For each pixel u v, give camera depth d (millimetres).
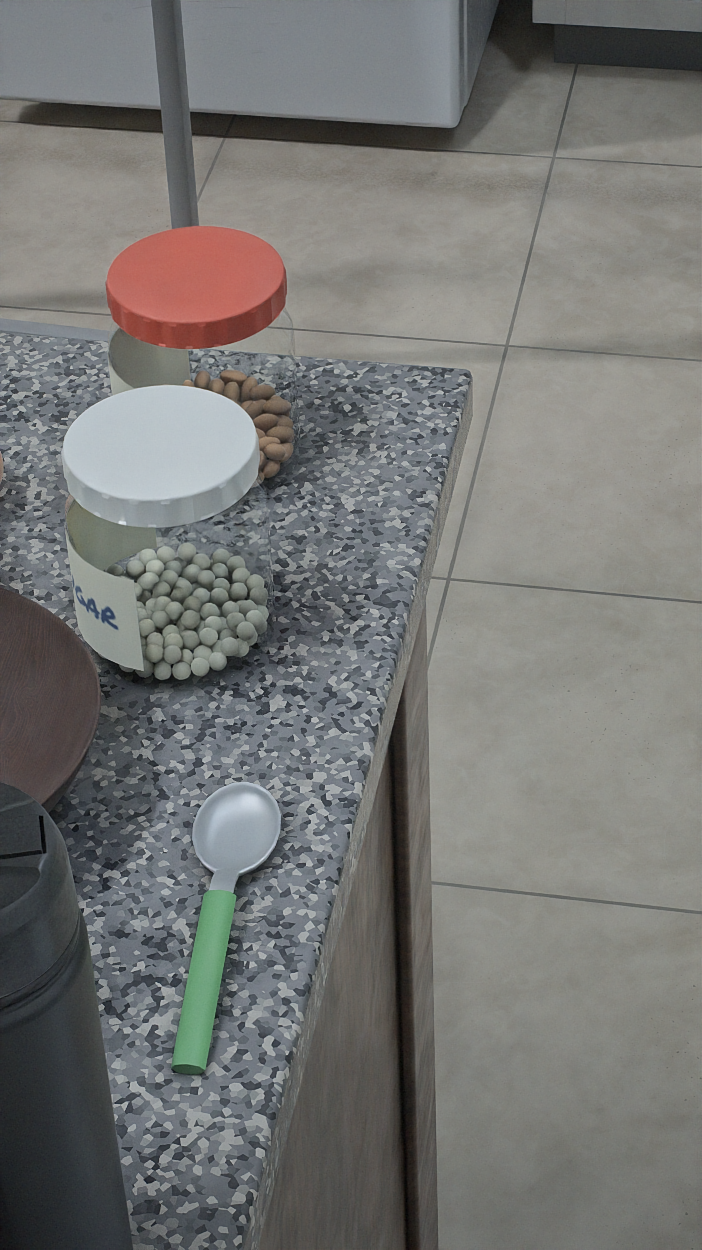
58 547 1213
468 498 2577
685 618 2426
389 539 1210
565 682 2363
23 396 1308
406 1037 1508
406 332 2806
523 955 2109
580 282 2870
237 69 3053
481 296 2855
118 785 1089
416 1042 1519
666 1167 1942
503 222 2971
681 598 2448
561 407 2690
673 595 2452
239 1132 947
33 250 2957
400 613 1169
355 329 2813
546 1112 1986
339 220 2986
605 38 3221
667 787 2254
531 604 2449
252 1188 928
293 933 1021
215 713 1121
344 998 1287
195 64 3059
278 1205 1154
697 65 3221
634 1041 2036
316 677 1137
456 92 3024
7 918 748
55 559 1207
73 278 2910
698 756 2282
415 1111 1552
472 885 2171
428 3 2953
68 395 1308
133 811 1077
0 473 1223
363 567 1195
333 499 1235
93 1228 848
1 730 1109
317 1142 1246
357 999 1331
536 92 3200
